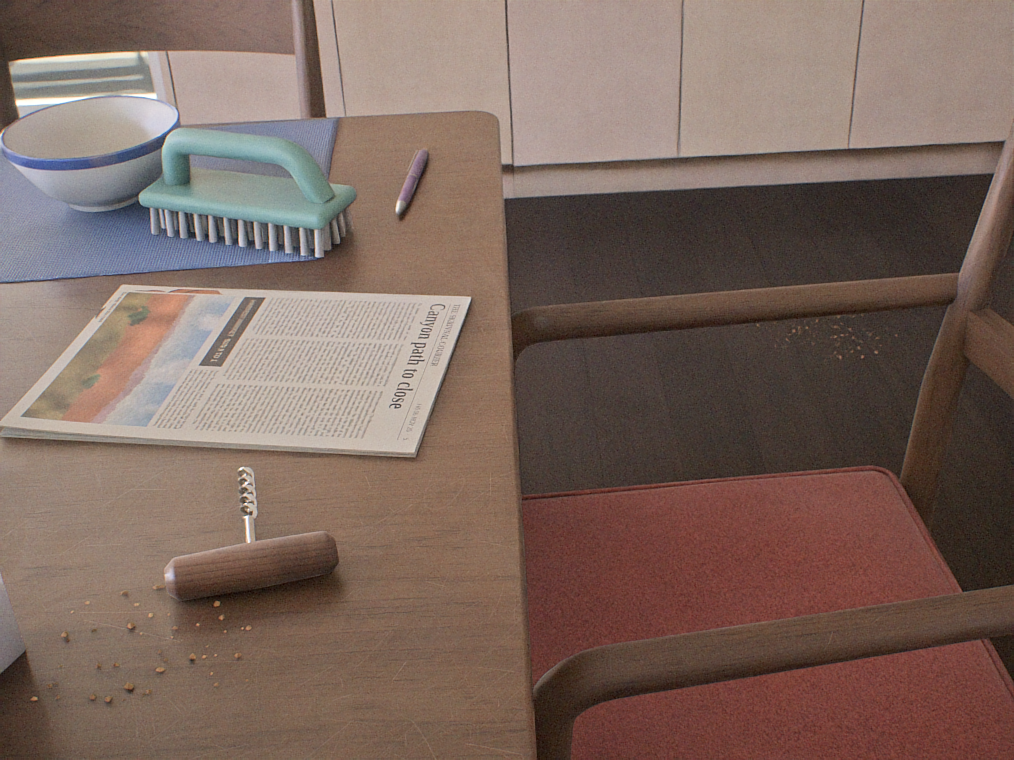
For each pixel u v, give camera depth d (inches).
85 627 26.33
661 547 45.07
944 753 37.07
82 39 59.44
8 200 44.79
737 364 89.77
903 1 103.98
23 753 23.55
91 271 39.89
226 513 29.37
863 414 83.96
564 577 43.90
